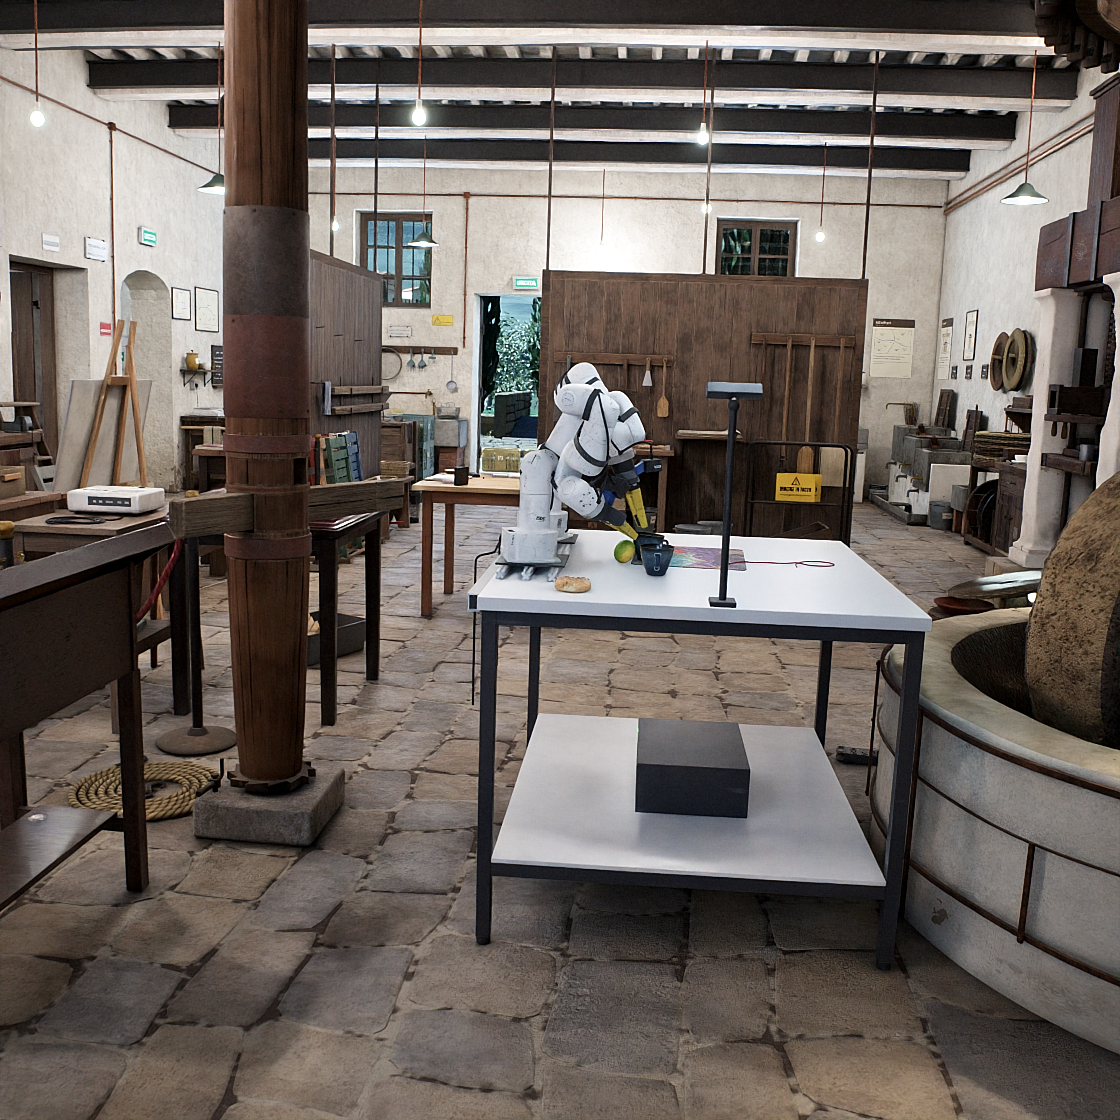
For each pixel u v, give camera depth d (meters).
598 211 13.190
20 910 2.692
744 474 8.682
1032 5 3.068
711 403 8.617
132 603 2.704
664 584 2.702
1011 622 3.690
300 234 2.984
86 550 2.308
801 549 3.349
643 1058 2.202
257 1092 2.050
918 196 12.818
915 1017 2.371
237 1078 2.090
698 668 5.246
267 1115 1.984
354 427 8.862
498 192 13.262
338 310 8.265
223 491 4.530
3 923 2.625
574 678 4.998
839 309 8.411
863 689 4.971
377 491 3.693
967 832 2.570
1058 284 6.298
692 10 7.379
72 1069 2.086
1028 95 8.709
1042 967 2.376
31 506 4.164
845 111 10.371
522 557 2.794
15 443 7.497
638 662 5.319
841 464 8.493
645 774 2.877
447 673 5.012
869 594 2.660
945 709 2.674
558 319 8.623
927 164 11.932
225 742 3.917
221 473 7.426
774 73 8.907
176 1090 2.043
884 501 12.138
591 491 2.774
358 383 8.913
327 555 4.100
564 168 12.513
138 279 11.112
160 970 2.455
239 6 2.838
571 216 13.229
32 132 8.634
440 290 13.517
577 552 3.148
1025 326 9.817
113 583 2.614
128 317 13.936
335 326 8.211
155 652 4.903
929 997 2.457
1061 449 6.548
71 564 2.230
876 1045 2.264
